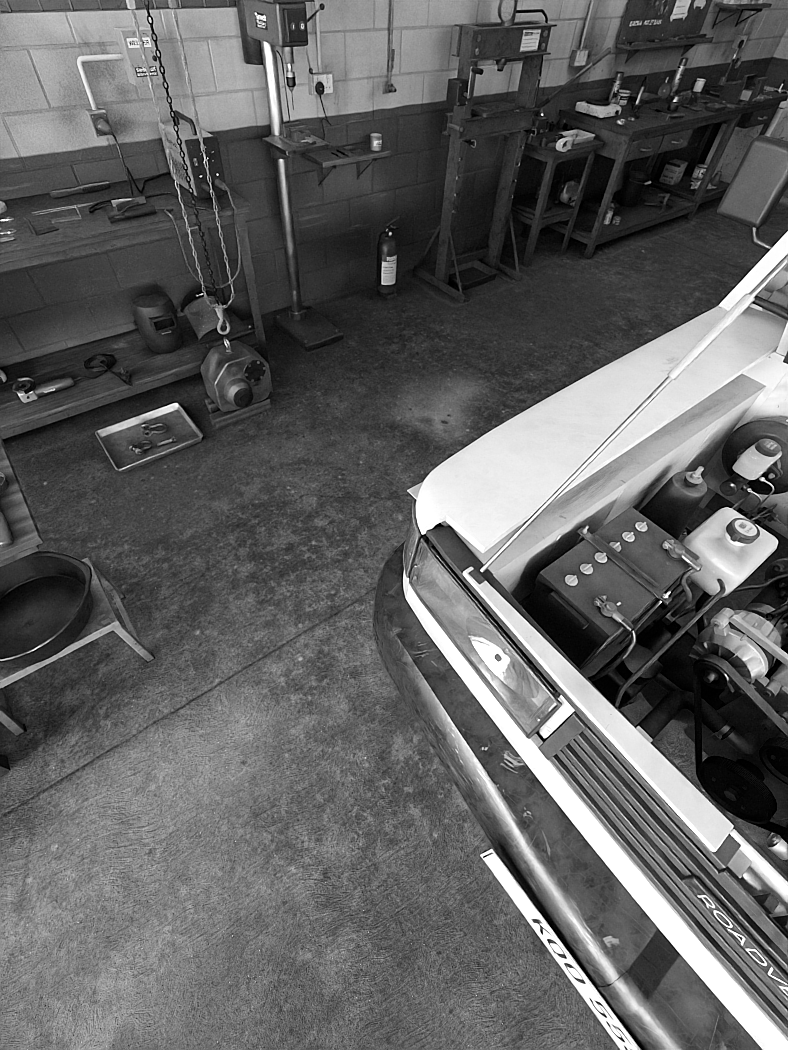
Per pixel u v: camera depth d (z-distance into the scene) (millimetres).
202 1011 1270
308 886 1442
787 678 959
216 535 2234
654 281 4051
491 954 1362
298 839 1514
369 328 3411
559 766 855
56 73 2136
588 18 3503
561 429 1077
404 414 2834
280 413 2795
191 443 2585
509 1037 1262
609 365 1242
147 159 2517
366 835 1527
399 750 1687
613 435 744
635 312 3706
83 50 2140
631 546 1022
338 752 1676
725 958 701
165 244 2816
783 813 1121
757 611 1306
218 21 2344
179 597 2027
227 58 2452
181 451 2569
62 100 2199
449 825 1553
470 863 1492
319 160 2845
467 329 3455
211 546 2195
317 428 2727
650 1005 740
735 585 1040
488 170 3852
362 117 3023
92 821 1522
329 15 2591
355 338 3323
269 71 2373
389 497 2423
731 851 655
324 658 1885
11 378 2642
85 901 1400
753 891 684
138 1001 1277
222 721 1724
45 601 1654
